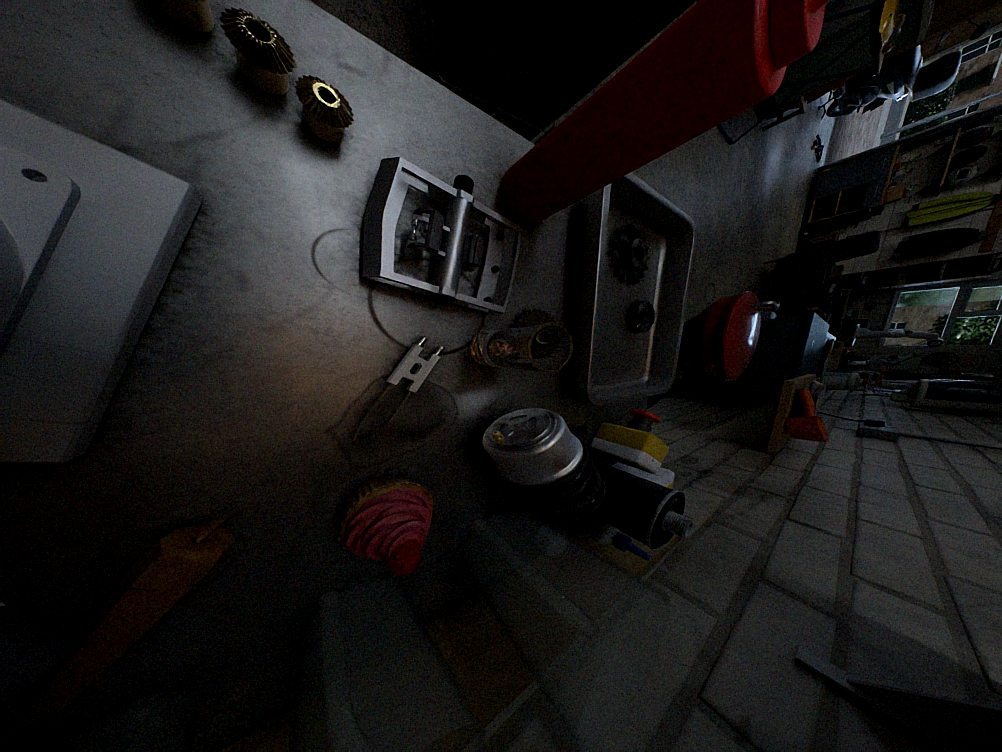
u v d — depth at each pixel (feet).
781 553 1.321
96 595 0.446
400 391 0.680
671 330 1.301
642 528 0.811
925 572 1.213
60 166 0.329
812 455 2.659
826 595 1.092
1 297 0.304
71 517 0.416
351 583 0.697
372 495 0.586
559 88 2.753
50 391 0.354
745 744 0.673
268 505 0.562
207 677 0.555
